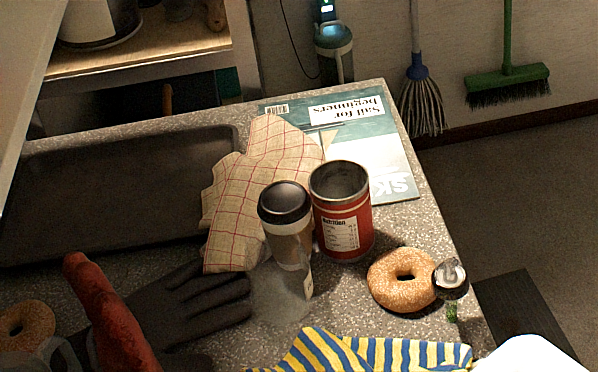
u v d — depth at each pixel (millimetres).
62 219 1016
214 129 1141
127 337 570
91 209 1030
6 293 906
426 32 2262
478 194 2258
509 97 2378
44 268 940
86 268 572
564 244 2058
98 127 1776
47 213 1028
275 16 2124
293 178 1030
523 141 2461
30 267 937
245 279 906
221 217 957
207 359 789
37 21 632
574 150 2403
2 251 948
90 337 821
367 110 1187
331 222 886
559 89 2485
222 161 1074
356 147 1108
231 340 829
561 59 2427
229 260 895
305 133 1146
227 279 895
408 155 1091
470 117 2456
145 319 831
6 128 497
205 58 1217
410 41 2265
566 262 2001
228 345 823
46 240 981
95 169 1107
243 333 836
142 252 956
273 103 1220
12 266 916
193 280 888
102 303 553
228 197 990
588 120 2533
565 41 2396
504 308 1879
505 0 2196
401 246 937
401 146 1103
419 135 2435
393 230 962
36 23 629
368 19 2196
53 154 1109
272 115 1172
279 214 856
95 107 1781
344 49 2033
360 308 857
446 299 790
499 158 2396
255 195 1004
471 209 2205
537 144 2443
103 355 620
